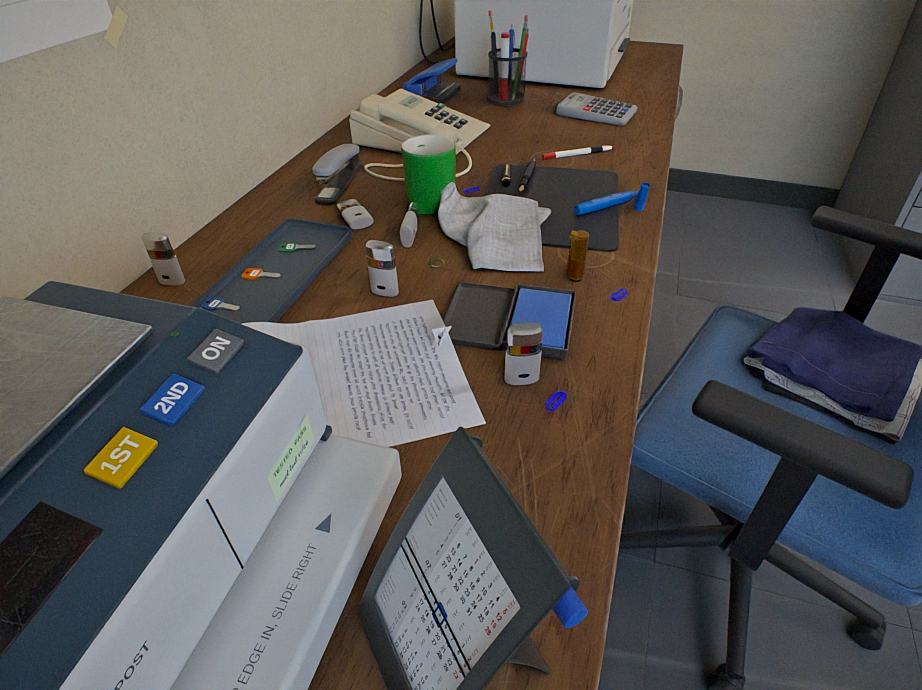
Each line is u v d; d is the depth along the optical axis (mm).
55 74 610
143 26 703
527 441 547
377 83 1324
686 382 991
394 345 654
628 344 648
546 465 525
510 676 391
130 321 419
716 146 2363
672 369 1031
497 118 1187
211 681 350
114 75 680
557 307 679
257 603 388
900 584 719
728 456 862
